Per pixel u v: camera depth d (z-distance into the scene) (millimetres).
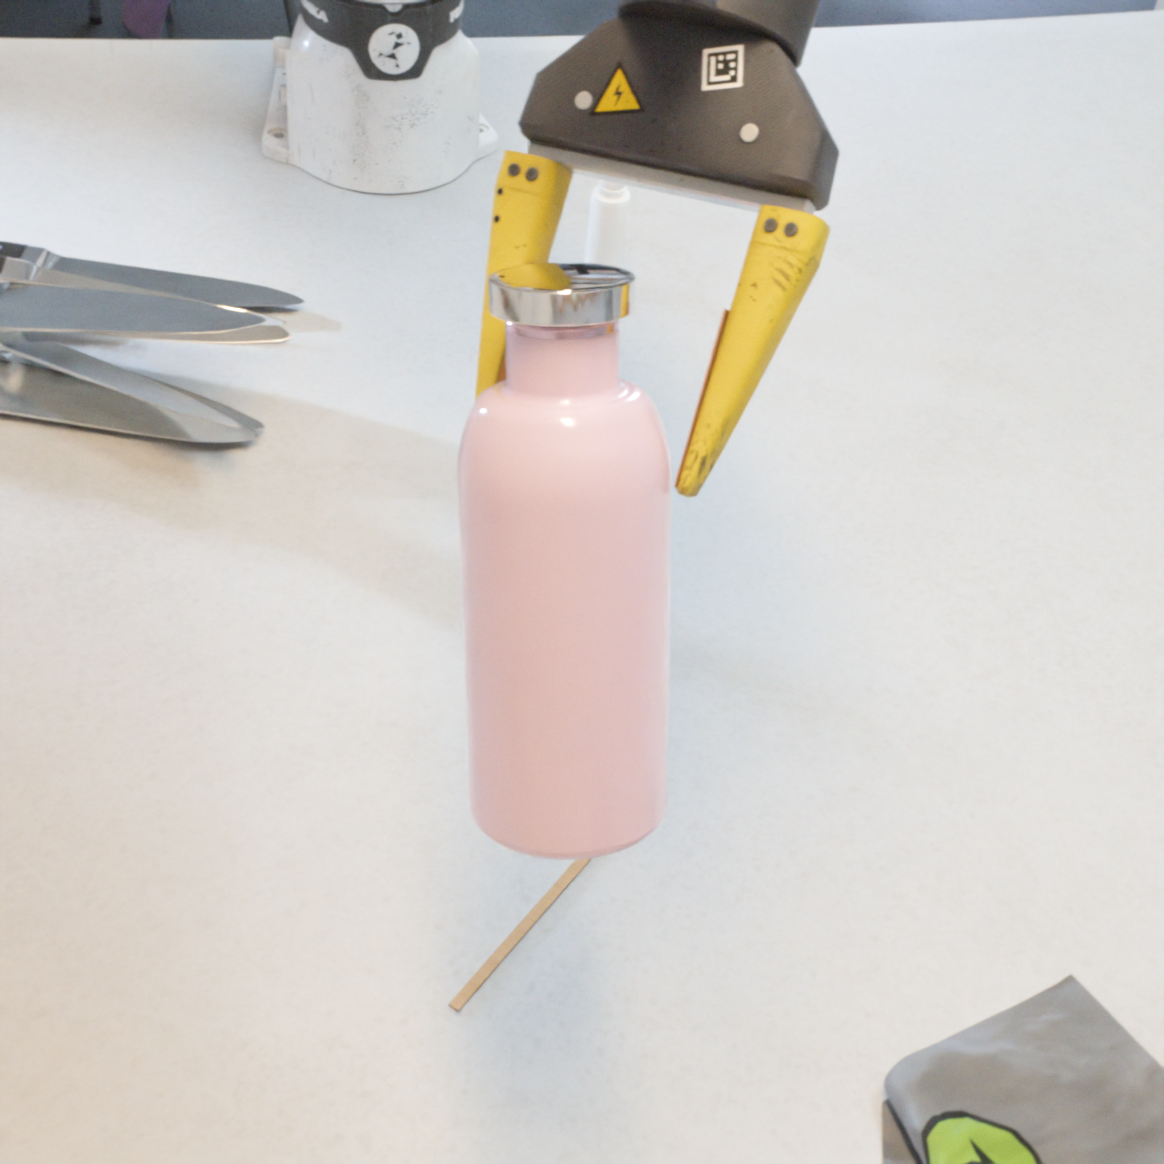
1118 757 903
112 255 1183
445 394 1097
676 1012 761
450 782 850
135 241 1199
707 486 1048
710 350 1160
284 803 831
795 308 526
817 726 901
